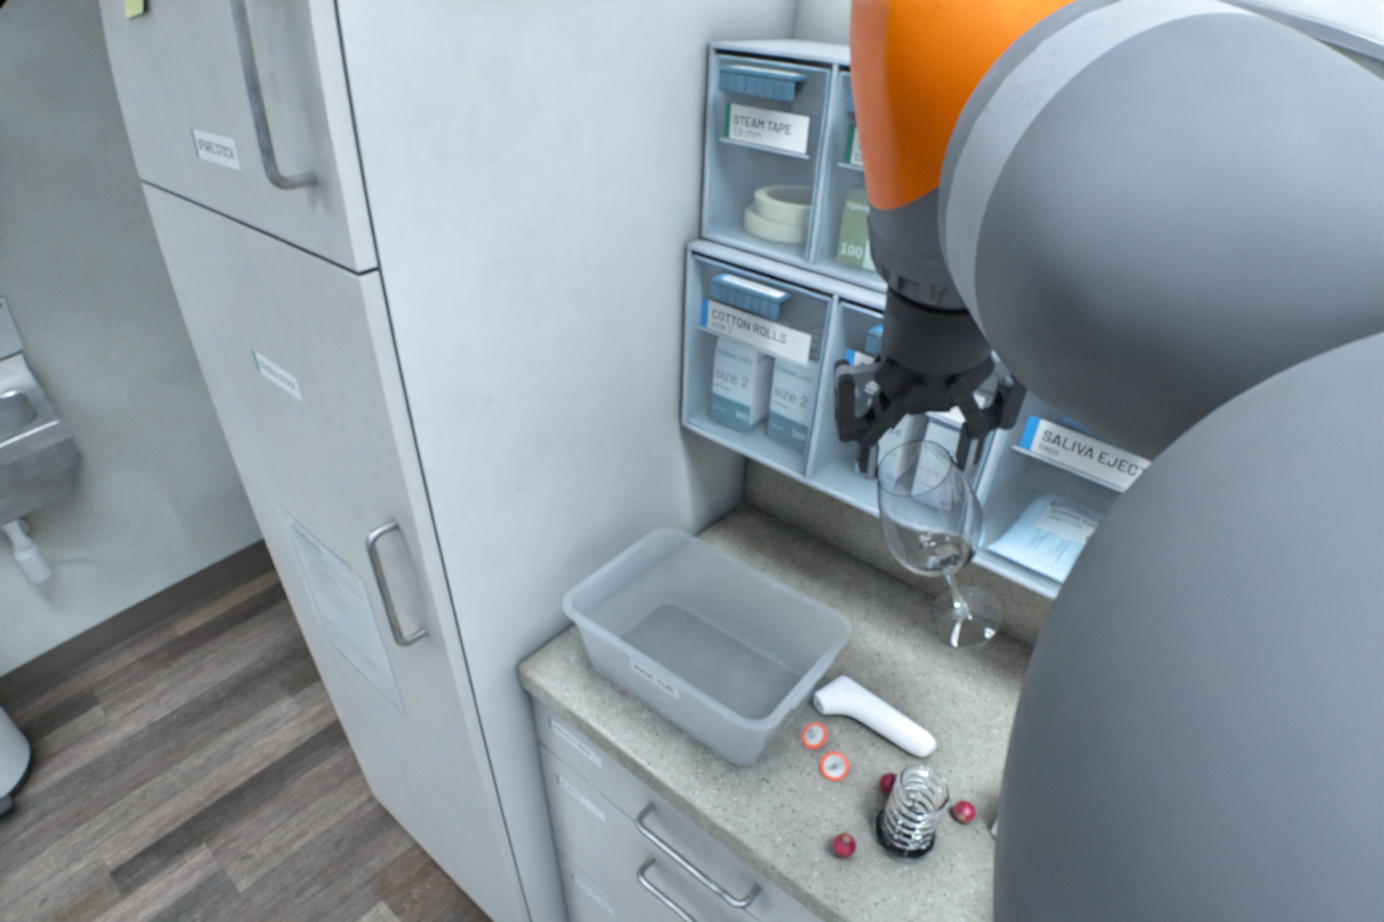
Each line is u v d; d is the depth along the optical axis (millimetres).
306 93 499
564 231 707
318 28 460
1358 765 57
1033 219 196
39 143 1418
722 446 1114
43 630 1870
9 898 1442
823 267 781
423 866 1629
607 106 679
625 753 849
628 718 881
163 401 1906
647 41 678
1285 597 69
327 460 805
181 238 811
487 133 596
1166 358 183
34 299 1554
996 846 118
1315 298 155
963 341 463
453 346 665
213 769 1778
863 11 343
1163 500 94
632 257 794
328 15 461
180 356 1894
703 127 790
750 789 814
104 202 1589
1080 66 192
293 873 1588
